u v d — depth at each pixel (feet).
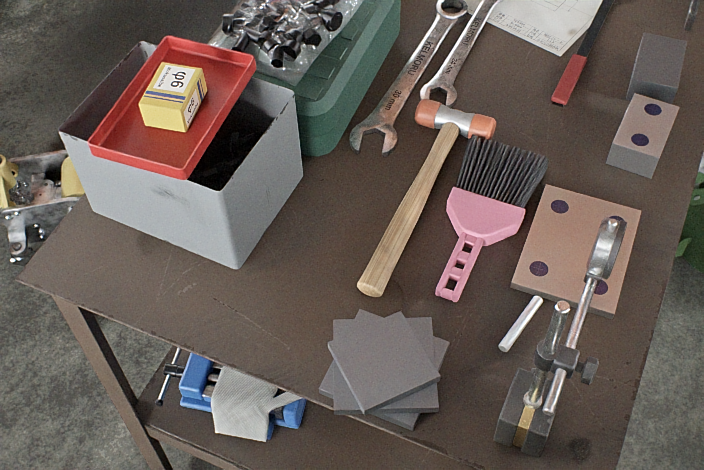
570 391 3.130
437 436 3.041
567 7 4.427
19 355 6.319
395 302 3.382
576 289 3.346
